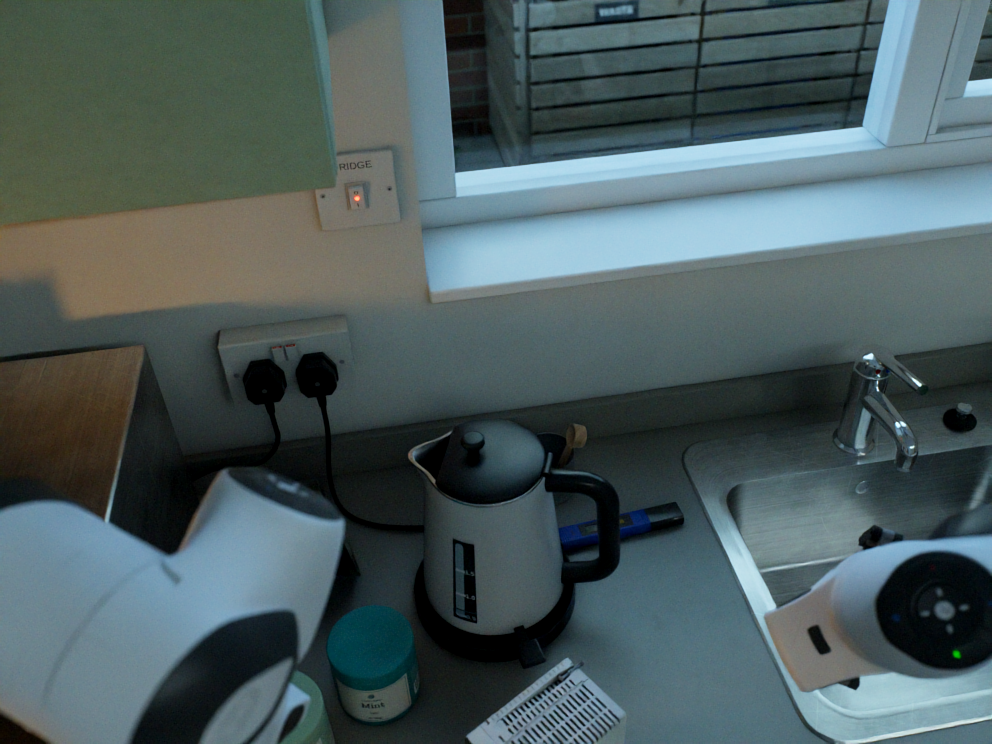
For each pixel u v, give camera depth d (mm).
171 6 564
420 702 964
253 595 454
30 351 1053
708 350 1222
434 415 1212
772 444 1235
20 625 412
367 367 1146
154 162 621
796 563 1286
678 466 1215
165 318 1056
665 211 1197
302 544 487
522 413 1217
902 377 1078
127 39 571
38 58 569
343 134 958
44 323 1034
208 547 458
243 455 1177
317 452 1195
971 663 542
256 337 1062
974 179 1231
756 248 1120
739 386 1248
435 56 1056
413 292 1090
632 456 1233
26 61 569
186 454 1183
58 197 625
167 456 1007
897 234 1135
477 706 957
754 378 1254
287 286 1057
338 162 966
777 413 1287
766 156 1225
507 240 1156
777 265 1155
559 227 1176
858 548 1292
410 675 930
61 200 626
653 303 1159
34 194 621
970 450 1221
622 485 1192
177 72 588
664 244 1135
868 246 1138
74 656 405
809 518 1243
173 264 1016
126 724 397
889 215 1168
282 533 480
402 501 1185
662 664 987
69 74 578
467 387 1192
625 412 1242
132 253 1000
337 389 1113
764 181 1230
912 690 1134
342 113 944
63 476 828
